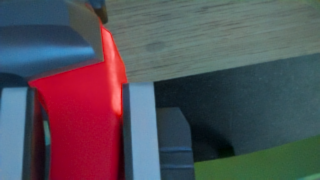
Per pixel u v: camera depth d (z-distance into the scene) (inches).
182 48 19.06
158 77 19.90
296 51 20.10
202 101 77.39
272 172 37.89
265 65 74.16
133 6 17.40
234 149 87.02
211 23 18.45
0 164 5.90
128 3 17.28
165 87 74.07
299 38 19.64
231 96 77.64
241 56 19.82
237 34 19.01
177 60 19.44
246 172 38.06
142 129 6.12
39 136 6.58
